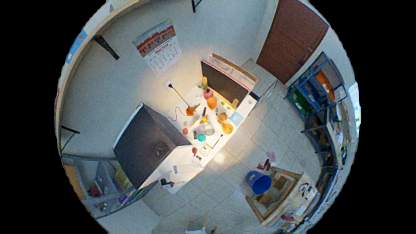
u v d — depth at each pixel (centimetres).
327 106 79.6
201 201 132.6
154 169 46.0
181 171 84.7
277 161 143.8
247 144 159.5
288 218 30.0
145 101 67.4
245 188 135.4
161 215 117.7
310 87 110.7
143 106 58.1
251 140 160.9
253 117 172.5
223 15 52.9
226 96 96.1
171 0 20.4
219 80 81.7
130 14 13.5
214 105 94.2
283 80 181.1
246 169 146.6
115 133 53.8
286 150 147.6
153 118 55.8
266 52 160.9
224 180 144.0
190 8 32.7
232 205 125.6
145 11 18.0
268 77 197.5
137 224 50.2
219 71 71.0
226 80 74.4
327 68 51.0
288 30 75.1
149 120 54.8
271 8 56.5
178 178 82.7
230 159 154.4
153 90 67.5
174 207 127.8
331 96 56.6
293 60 119.3
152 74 56.4
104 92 31.2
